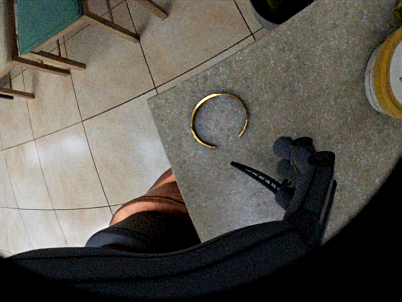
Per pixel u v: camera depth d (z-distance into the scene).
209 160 0.238
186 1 1.342
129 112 1.285
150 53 1.343
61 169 1.358
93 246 0.453
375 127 0.161
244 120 0.237
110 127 1.306
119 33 1.261
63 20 1.040
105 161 1.246
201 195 0.226
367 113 0.172
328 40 0.220
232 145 0.233
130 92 1.322
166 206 0.582
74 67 1.452
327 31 0.223
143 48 1.373
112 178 1.190
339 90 0.197
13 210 1.432
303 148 0.089
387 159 0.138
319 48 0.223
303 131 0.203
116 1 1.567
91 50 1.539
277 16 0.876
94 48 1.533
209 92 0.266
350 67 0.198
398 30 0.139
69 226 1.179
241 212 0.198
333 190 0.067
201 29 1.253
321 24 0.229
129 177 1.151
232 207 0.205
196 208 0.221
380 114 0.163
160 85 1.258
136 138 1.216
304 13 0.242
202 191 0.227
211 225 0.205
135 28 1.439
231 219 0.199
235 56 0.265
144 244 0.411
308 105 0.210
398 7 0.171
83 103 1.442
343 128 0.181
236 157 0.226
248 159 0.219
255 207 0.193
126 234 0.441
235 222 0.195
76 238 1.123
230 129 0.241
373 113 0.168
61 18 1.045
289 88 0.226
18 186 1.485
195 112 0.262
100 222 1.111
